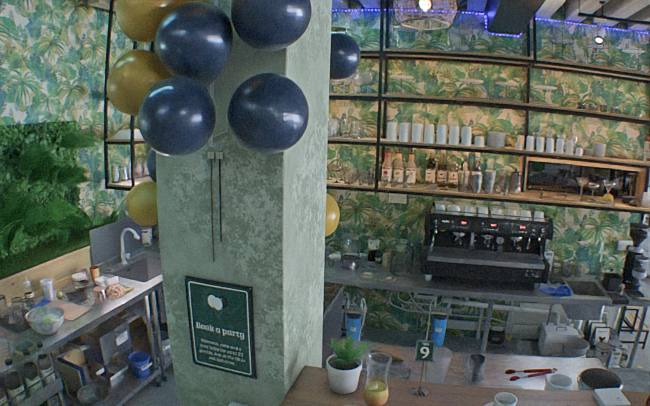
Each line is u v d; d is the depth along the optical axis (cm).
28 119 271.9
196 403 150.9
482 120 346.0
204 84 112.6
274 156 125.4
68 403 232.0
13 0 241.6
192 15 97.9
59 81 297.6
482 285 322.9
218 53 103.8
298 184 138.1
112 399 261.0
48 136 292.2
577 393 131.9
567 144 303.6
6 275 230.3
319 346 178.0
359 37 359.4
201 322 141.5
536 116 333.5
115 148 378.3
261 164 126.8
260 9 97.0
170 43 98.2
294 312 143.3
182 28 97.0
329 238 397.1
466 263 319.5
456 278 338.3
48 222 267.3
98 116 350.2
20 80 258.9
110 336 278.4
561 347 326.9
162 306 312.9
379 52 325.7
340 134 378.4
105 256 328.1
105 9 333.7
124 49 370.3
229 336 139.5
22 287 243.0
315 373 153.3
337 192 387.9
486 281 331.2
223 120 127.6
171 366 342.6
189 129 96.9
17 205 231.2
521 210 333.5
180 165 134.0
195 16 97.9
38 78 275.4
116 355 283.9
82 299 260.9
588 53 311.5
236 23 102.0
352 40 173.2
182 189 135.3
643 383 169.5
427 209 333.0
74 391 260.6
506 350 348.3
